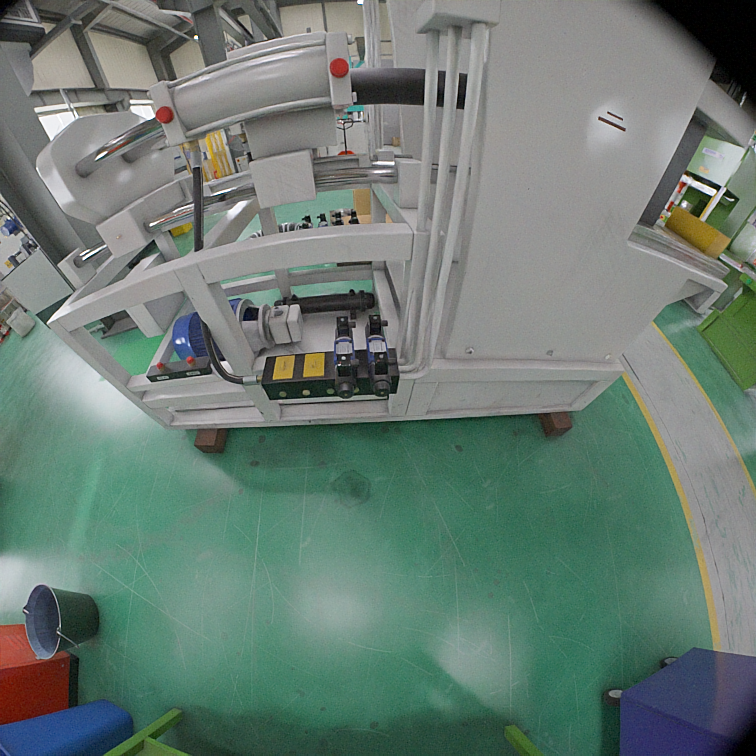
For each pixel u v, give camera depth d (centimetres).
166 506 97.2
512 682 49.5
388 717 50.6
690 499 60.1
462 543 79.1
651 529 61.5
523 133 20.5
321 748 45.8
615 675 38.0
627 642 42.9
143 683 56.9
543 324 54.9
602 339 55.2
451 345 65.7
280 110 28.0
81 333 56.1
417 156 62.9
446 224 85.5
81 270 52.3
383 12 366.6
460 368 69.0
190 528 91.6
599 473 80.6
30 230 87.4
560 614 57.7
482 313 55.0
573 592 60.4
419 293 48.4
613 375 64.5
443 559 77.4
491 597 67.3
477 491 87.7
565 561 67.1
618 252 32.0
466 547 78.1
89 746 26.7
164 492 100.7
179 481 102.9
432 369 69.9
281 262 43.1
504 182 28.3
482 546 77.2
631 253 30.9
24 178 63.5
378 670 60.3
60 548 87.0
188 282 44.8
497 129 21.2
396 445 101.6
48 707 34.2
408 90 30.3
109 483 105.3
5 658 32.0
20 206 74.0
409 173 38.3
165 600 76.2
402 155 55.5
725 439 65.6
